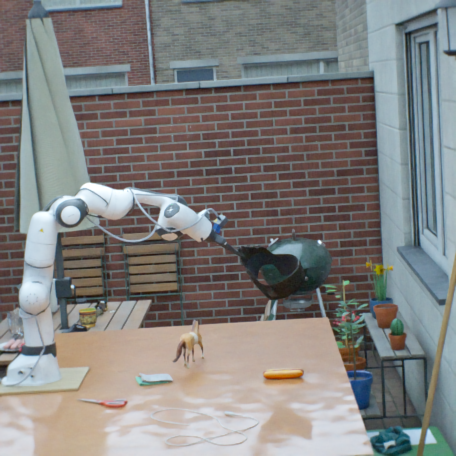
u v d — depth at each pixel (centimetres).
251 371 430.1
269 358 448.2
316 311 806.1
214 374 429.2
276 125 789.2
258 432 355.6
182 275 805.0
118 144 793.6
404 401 645.4
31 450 352.4
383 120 739.9
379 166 783.7
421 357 545.8
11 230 803.6
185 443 349.4
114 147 794.0
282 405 383.1
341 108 786.5
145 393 409.0
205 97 787.8
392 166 703.8
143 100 789.1
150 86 785.2
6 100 789.3
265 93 786.4
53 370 429.8
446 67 478.7
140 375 427.9
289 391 399.5
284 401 387.6
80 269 806.2
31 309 419.1
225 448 342.2
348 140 789.4
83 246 803.9
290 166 792.8
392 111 686.0
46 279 430.6
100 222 801.3
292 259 456.0
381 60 730.1
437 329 551.7
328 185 793.9
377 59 754.3
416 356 543.4
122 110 790.4
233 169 794.0
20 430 374.0
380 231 797.3
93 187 426.1
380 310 598.3
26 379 428.0
